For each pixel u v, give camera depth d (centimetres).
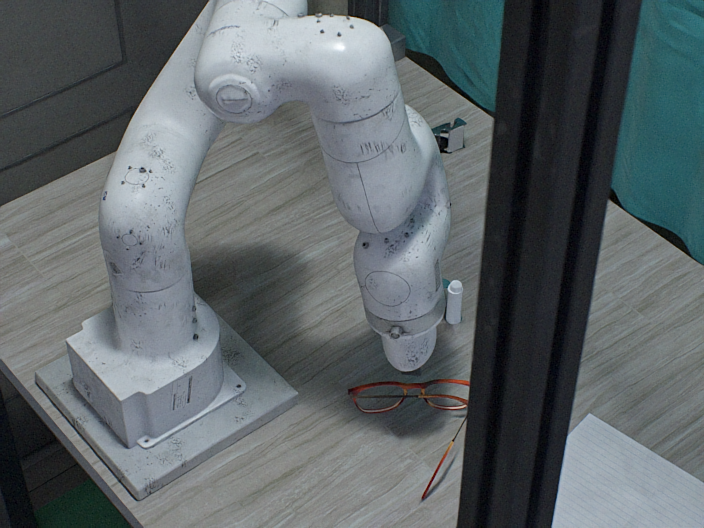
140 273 130.1
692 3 146.2
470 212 168.6
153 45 206.6
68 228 166.4
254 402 144.8
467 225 166.9
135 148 130.2
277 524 136.1
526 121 59.5
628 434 144.1
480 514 78.9
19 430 234.3
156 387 136.4
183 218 130.0
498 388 71.7
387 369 150.5
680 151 158.5
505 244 64.1
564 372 69.8
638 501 138.0
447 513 137.0
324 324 155.3
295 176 173.3
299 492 138.8
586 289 66.3
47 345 152.9
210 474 140.4
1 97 193.4
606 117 58.7
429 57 204.3
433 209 130.2
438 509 137.4
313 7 223.4
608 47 56.2
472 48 180.1
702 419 145.6
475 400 72.6
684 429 144.6
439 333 154.3
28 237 165.3
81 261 162.4
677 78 152.8
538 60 57.6
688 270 161.5
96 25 197.5
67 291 158.9
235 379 146.4
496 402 72.4
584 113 57.4
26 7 187.8
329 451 142.5
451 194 170.9
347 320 155.7
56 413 146.0
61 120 202.9
